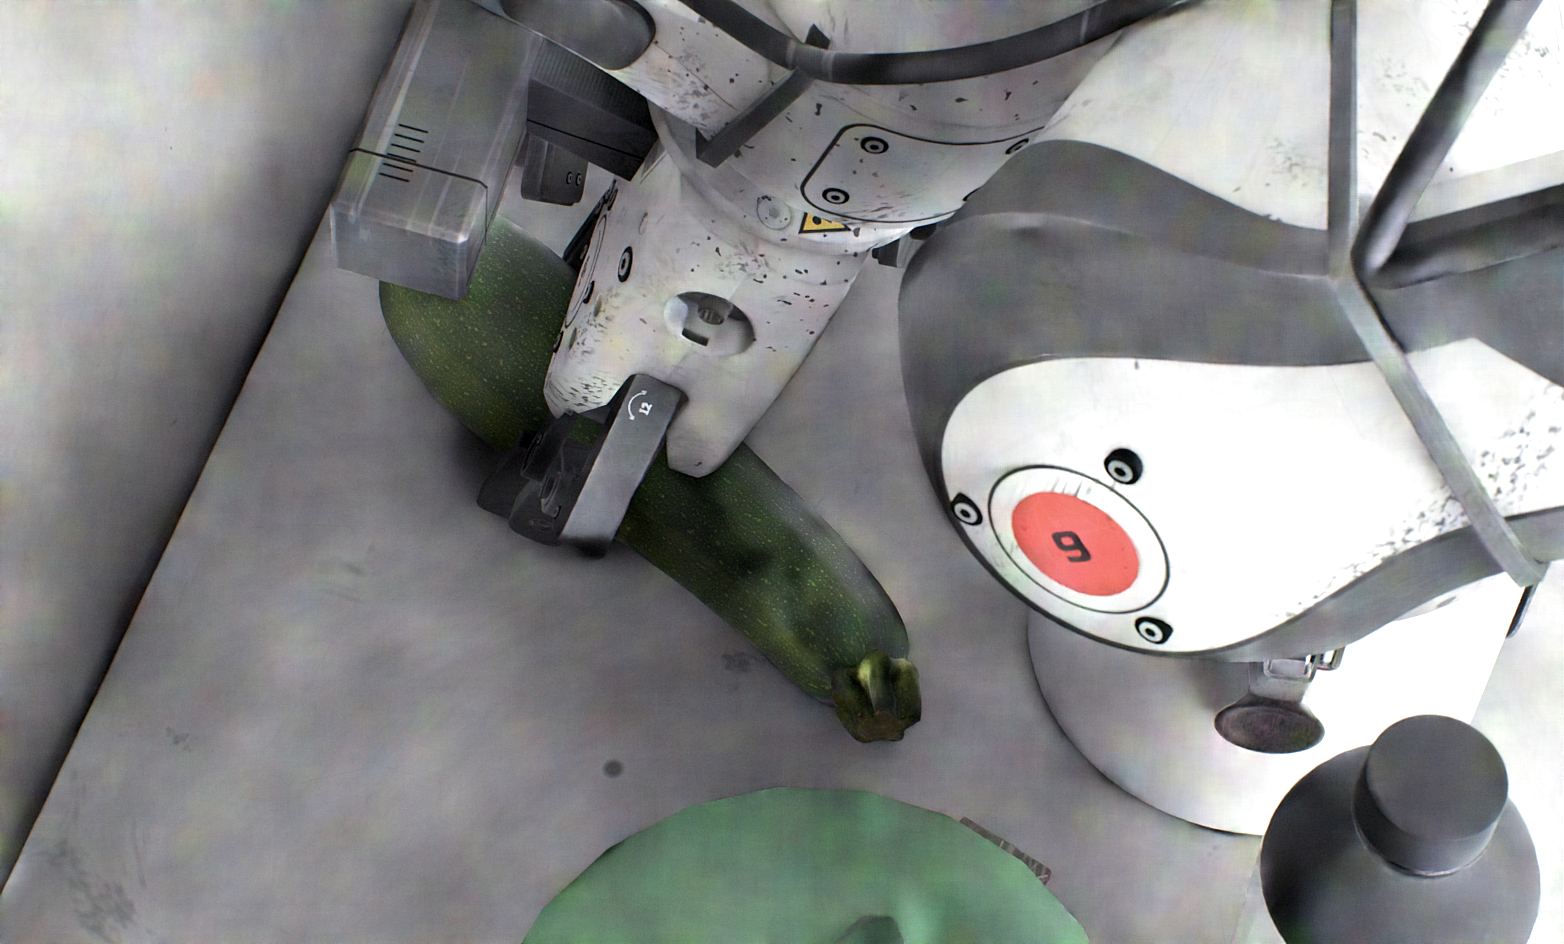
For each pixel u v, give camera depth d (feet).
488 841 2.340
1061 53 1.646
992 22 1.732
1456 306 1.349
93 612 2.401
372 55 2.770
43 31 2.072
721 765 2.382
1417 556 1.459
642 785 2.371
